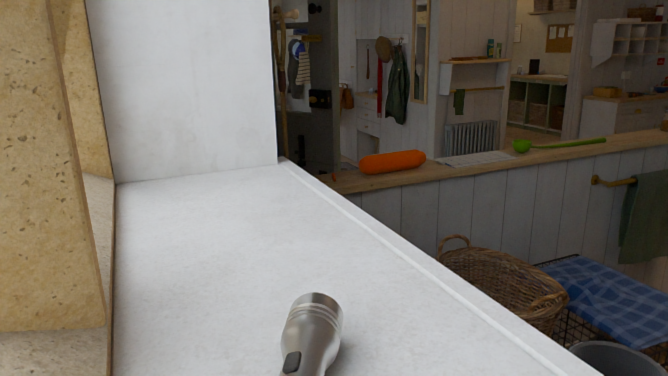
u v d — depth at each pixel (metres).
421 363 0.363
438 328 0.405
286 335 0.343
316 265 0.523
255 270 0.515
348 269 0.513
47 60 0.320
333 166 1.872
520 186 1.861
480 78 4.500
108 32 0.781
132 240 0.602
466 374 0.350
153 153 0.858
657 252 2.180
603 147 1.946
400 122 4.838
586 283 1.746
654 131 2.219
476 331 0.400
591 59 5.019
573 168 1.952
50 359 0.321
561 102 7.566
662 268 2.398
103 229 0.579
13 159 0.313
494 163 1.740
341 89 5.881
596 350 0.480
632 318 1.557
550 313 1.280
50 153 0.331
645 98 4.848
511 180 1.834
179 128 0.865
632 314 1.579
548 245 2.016
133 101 0.823
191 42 0.834
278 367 0.362
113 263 0.542
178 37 0.824
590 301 1.627
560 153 1.860
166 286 0.486
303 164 1.964
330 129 1.835
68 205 0.346
